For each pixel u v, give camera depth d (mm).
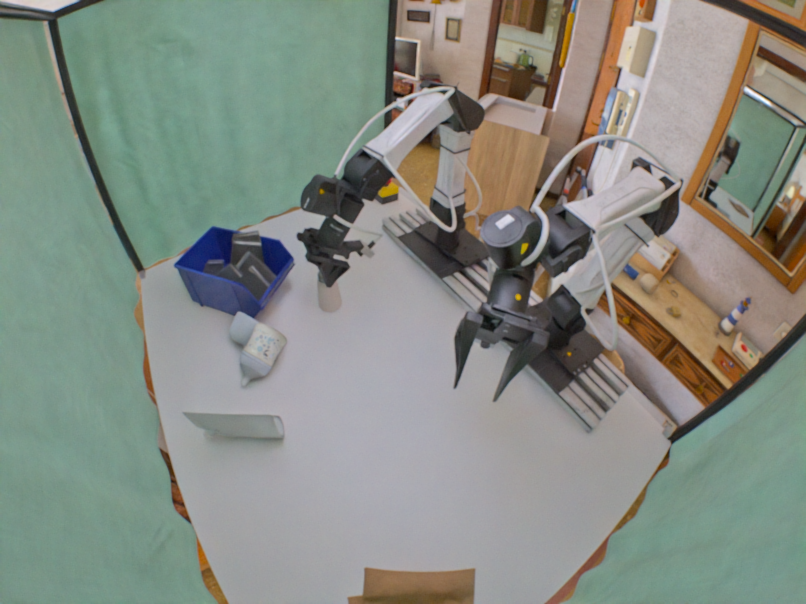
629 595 282
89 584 165
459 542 488
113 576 207
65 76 408
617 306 1158
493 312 407
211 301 772
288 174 1033
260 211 1040
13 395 192
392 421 642
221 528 464
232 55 668
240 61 694
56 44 346
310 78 840
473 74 3057
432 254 914
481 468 583
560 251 430
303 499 524
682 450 542
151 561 291
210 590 923
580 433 630
